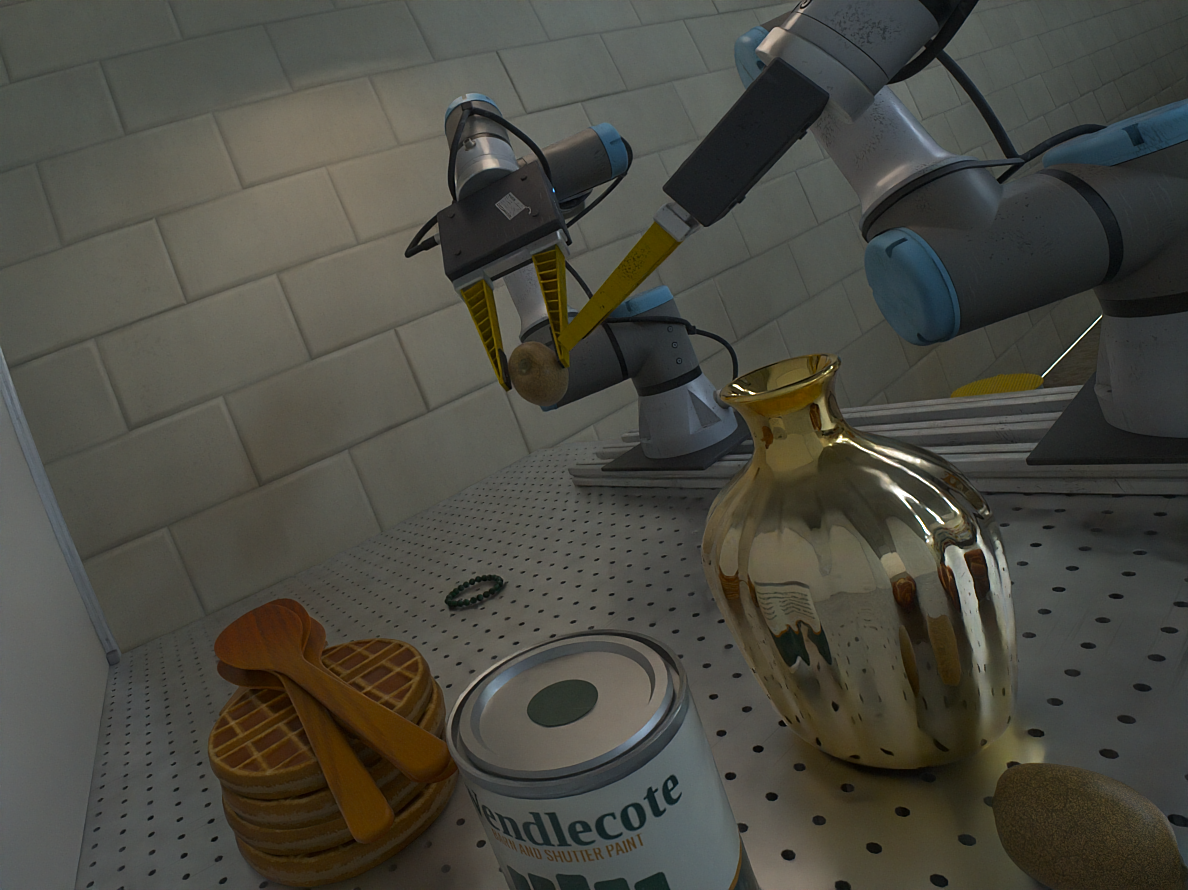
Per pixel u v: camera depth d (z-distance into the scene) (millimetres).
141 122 1322
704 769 212
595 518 759
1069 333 2294
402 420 1370
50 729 521
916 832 221
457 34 1590
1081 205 322
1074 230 322
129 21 1352
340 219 1407
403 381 1385
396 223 1444
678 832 198
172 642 939
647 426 790
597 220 1608
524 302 835
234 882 363
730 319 1693
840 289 1862
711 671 384
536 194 512
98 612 951
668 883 195
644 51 1779
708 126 1801
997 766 229
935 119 2231
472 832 335
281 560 1252
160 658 884
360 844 338
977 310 354
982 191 357
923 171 379
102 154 1288
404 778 358
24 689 503
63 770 503
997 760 232
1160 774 194
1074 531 335
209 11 1409
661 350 745
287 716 430
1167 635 243
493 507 1002
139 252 1276
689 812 201
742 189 296
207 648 854
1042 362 2189
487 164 552
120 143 1302
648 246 348
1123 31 3119
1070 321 2313
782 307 1763
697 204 310
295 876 338
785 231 1824
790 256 1812
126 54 1341
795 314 1776
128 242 1273
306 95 1439
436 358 1414
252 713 447
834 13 267
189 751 565
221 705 647
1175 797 185
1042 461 368
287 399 1310
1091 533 326
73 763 538
